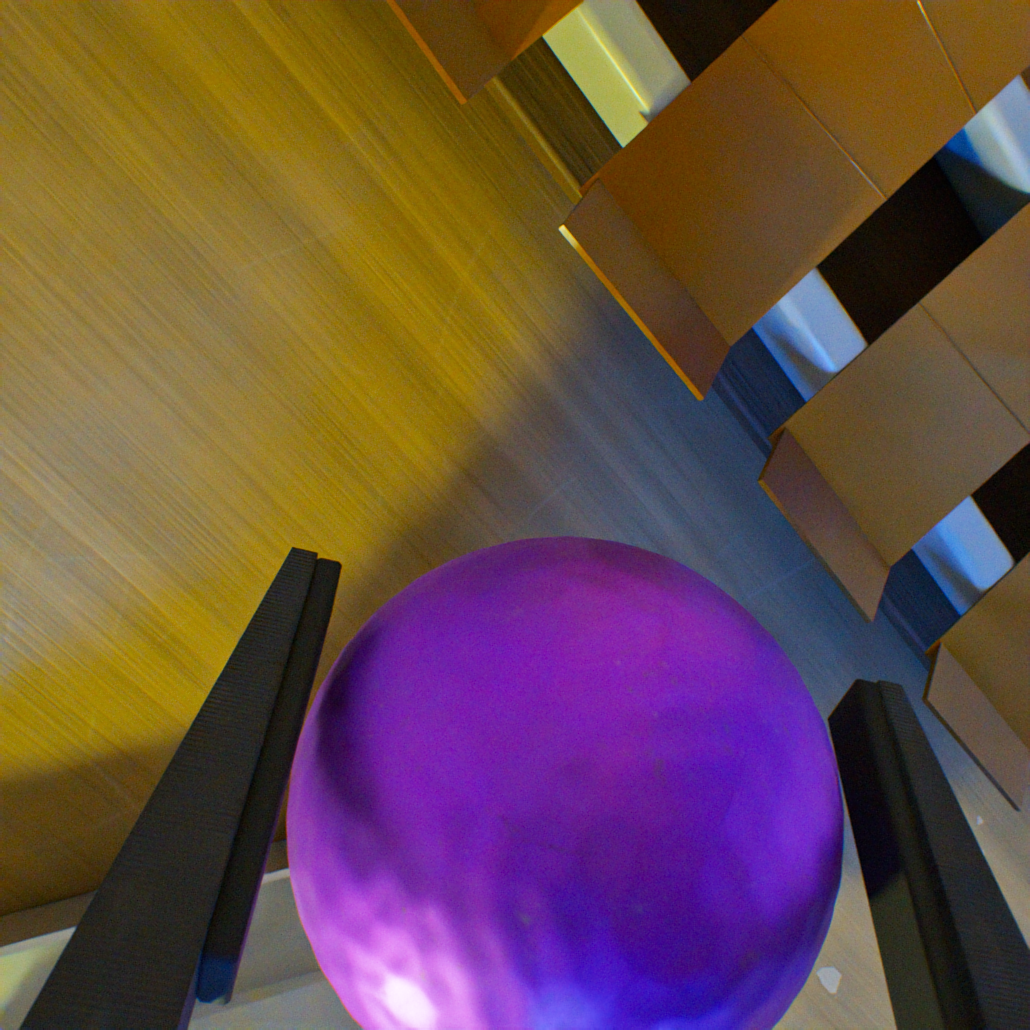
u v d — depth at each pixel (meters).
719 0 0.239
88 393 0.241
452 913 0.062
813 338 0.234
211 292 0.241
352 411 0.256
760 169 0.220
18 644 0.251
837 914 0.332
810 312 0.232
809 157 0.222
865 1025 0.347
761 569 0.294
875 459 0.244
